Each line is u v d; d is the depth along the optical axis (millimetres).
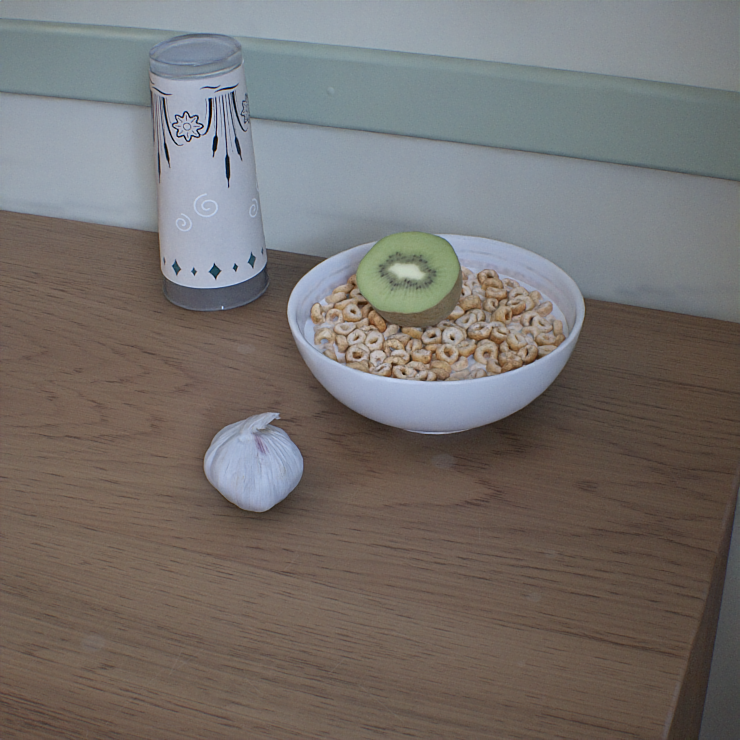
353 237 1003
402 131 926
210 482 752
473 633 672
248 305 935
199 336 904
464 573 709
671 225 912
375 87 916
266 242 1032
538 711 628
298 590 702
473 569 711
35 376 871
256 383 857
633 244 929
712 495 754
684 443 794
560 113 880
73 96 1002
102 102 1018
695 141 858
